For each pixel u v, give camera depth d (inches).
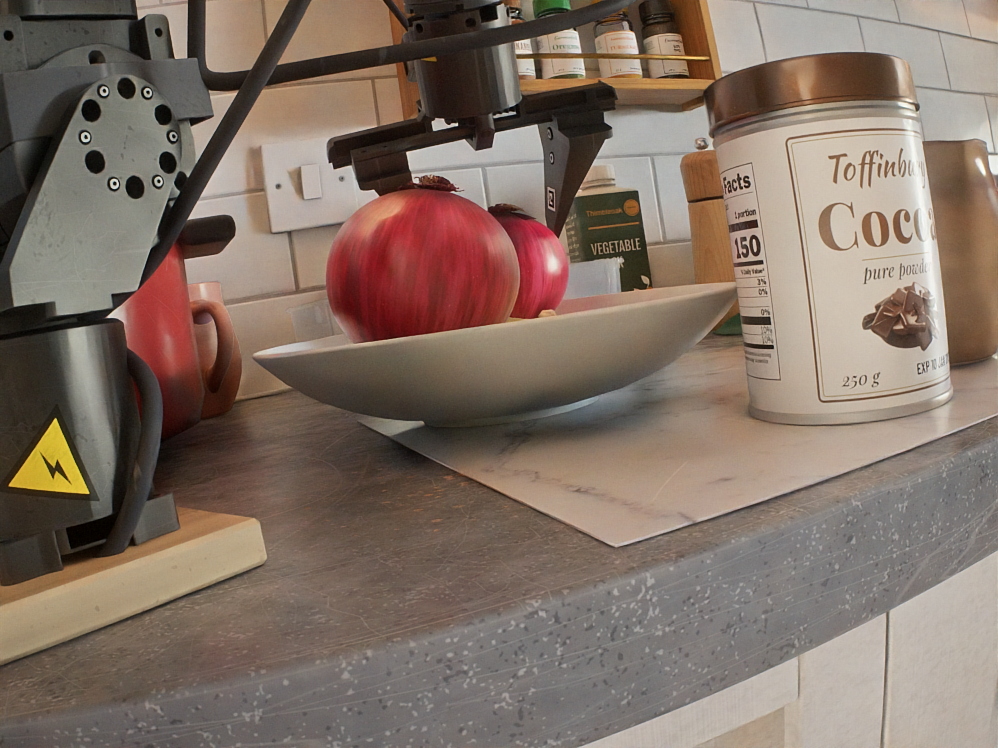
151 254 8.02
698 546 6.88
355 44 29.05
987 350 12.84
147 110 7.46
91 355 7.17
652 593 6.55
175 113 8.02
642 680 6.57
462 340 11.49
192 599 7.25
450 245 11.51
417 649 5.84
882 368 9.99
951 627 10.44
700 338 14.40
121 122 7.18
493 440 13.23
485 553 7.64
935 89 40.95
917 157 9.99
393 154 16.67
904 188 9.80
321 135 28.83
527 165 31.84
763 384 11.24
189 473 14.39
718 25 34.97
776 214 10.37
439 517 9.18
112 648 6.11
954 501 8.00
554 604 6.25
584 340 11.89
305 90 28.50
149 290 15.49
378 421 17.42
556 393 13.12
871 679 9.82
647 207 33.91
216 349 23.06
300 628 6.27
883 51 39.21
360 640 5.91
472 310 11.81
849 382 10.15
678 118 34.31
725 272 27.77
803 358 10.48
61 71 6.83
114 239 7.11
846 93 9.54
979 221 12.15
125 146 7.23
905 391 10.02
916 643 10.13
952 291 12.32
